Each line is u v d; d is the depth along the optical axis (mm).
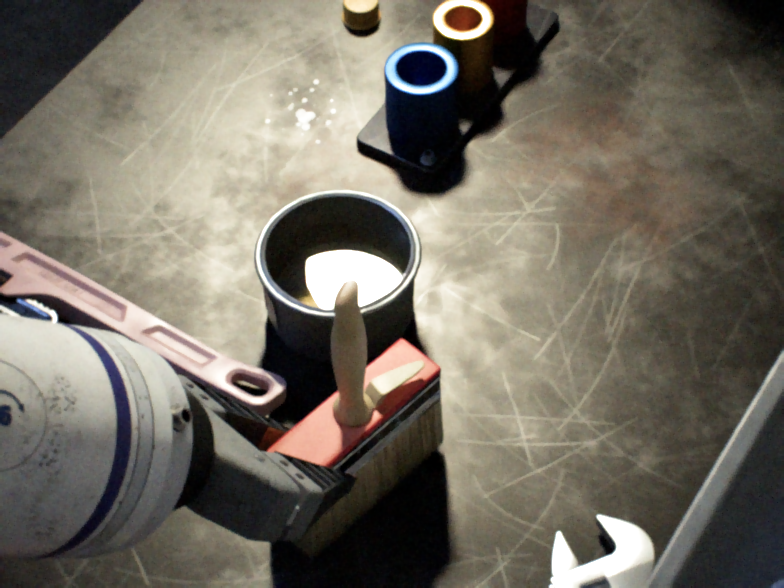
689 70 1146
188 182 1092
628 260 1046
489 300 1029
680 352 1003
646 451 961
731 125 1114
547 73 1147
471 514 938
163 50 1166
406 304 991
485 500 943
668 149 1102
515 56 1146
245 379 985
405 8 1188
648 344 1007
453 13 1111
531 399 984
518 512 938
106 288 1040
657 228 1062
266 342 1013
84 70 1155
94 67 1157
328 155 1104
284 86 1144
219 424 813
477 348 1007
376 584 913
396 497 946
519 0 1126
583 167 1094
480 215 1071
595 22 1176
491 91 1126
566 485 949
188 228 1068
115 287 1040
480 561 920
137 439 709
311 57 1160
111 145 1113
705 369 995
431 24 1178
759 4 1183
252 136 1116
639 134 1111
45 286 1014
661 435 968
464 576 915
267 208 1077
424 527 934
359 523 936
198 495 784
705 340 1008
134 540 745
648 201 1075
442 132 1092
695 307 1023
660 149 1102
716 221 1064
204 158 1105
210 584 915
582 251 1051
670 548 436
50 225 1072
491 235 1061
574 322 1018
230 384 974
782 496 461
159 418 722
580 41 1165
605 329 1014
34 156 1108
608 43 1163
